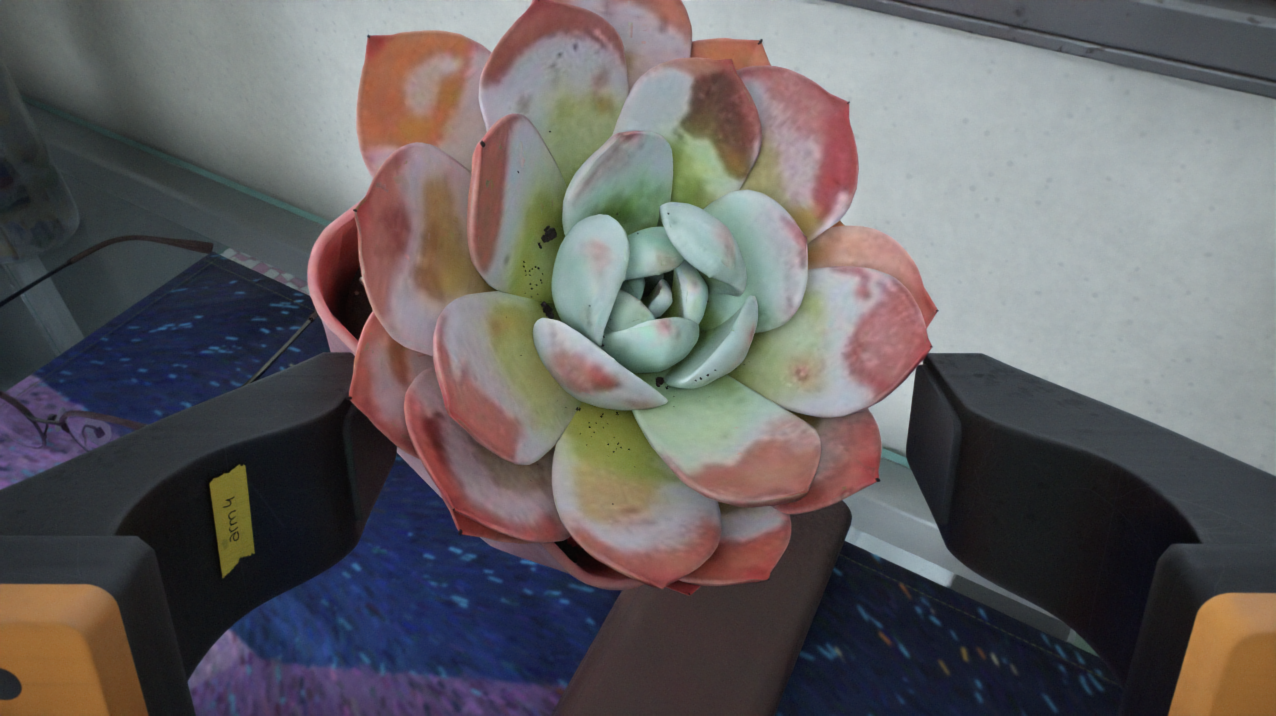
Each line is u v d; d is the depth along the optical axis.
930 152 0.330
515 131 0.130
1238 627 0.064
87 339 0.487
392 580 0.380
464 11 0.407
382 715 0.340
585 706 0.288
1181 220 0.298
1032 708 0.337
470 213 0.123
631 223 0.145
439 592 0.376
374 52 0.132
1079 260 0.324
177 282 0.518
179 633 0.107
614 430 0.137
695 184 0.151
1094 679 0.344
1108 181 0.303
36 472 0.425
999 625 0.360
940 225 0.345
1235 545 0.072
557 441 0.132
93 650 0.067
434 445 0.123
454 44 0.138
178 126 0.594
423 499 0.409
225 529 0.112
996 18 0.230
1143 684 0.075
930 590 0.372
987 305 0.355
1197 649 0.068
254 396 0.124
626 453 0.135
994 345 0.364
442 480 0.120
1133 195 0.301
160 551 0.103
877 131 0.336
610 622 0.312
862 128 0.338
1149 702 0.074
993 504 0.118
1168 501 0.097
